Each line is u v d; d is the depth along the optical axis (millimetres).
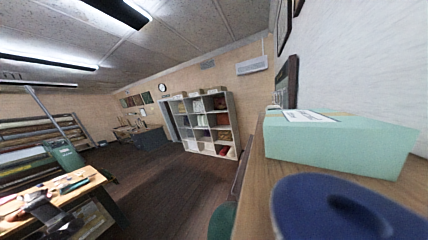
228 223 172
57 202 711
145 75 2506
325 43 305
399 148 91
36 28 917
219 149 2226
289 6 567
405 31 138
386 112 165
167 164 2112
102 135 3909
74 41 1125
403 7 138
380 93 172
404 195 88
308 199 54
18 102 2603
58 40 1084
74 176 1004
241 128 2055
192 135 2363
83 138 3375
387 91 162
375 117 182
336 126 110
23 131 2547
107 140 4024
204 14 975
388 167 99
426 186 93
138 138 2722
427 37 120
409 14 133
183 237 914
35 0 706
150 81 2797
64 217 572
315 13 346
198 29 1163
